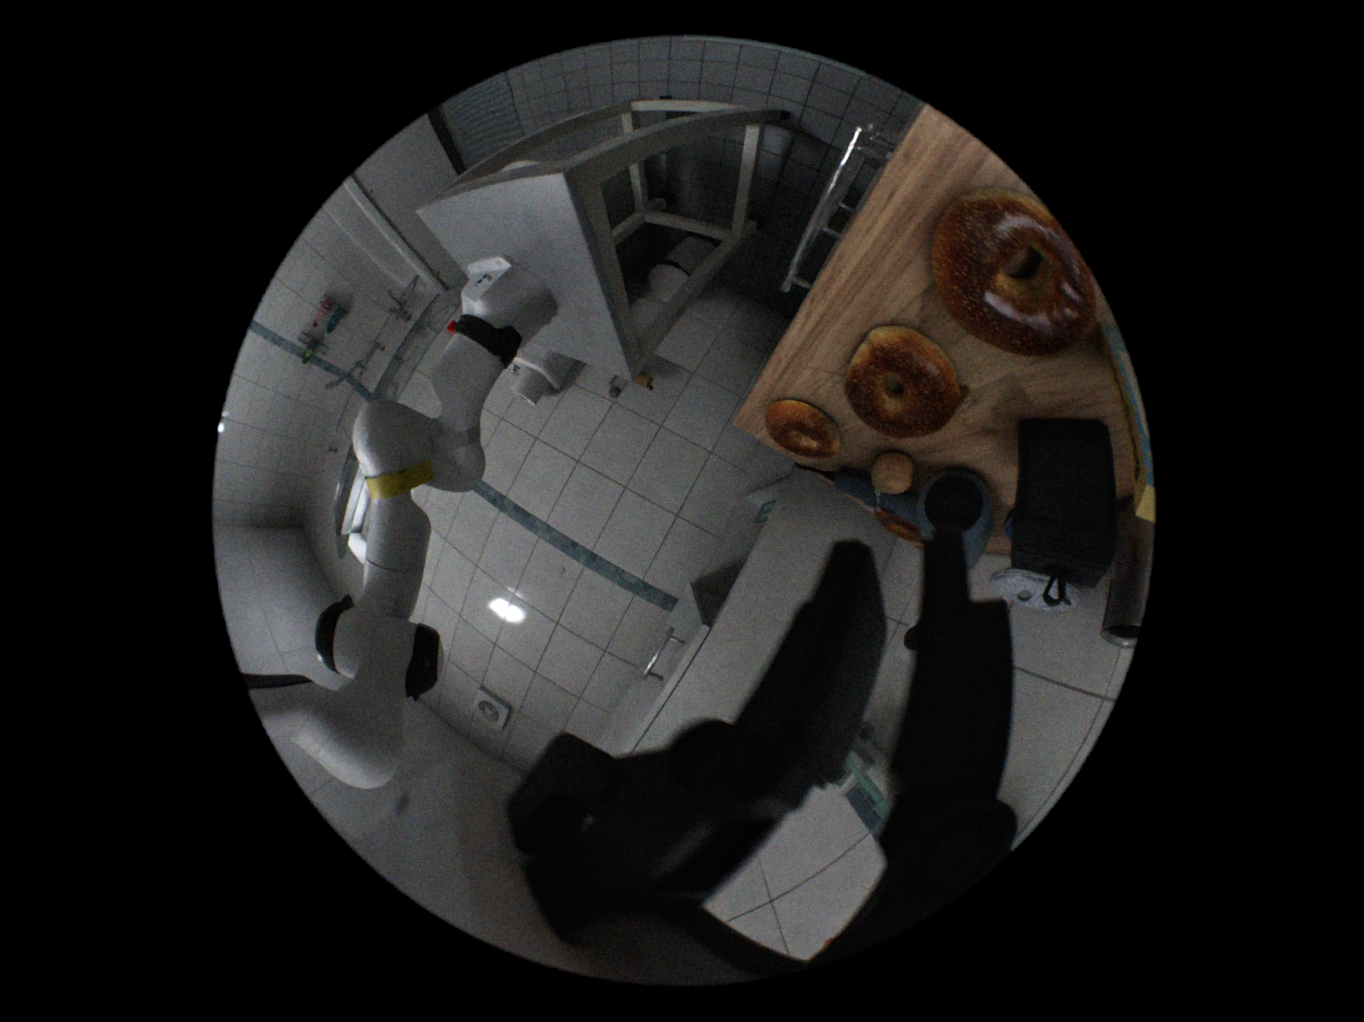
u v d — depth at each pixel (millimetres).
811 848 215
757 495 754
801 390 257
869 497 302
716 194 561
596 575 901
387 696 166
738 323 980
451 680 836
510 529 893
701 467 938
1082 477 52
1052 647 109
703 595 746
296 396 497
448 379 290
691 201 616
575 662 879
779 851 251
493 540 887
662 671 548
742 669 473
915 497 251
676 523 924
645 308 965
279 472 505
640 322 960
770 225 608
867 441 266
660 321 536
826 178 358
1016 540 93
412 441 273
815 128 212
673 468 933
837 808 249
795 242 630
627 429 933
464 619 863
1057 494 69
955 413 151
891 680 340
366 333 839
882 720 306
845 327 156
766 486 650
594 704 872
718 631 475
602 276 279
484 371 329
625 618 898
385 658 201
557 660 875
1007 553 227
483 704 814
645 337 532
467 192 132
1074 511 56
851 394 188
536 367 751
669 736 458
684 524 925
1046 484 78
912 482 273
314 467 819
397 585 272
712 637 474
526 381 772
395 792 313
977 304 61
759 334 981
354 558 827
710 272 557
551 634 880
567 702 866
